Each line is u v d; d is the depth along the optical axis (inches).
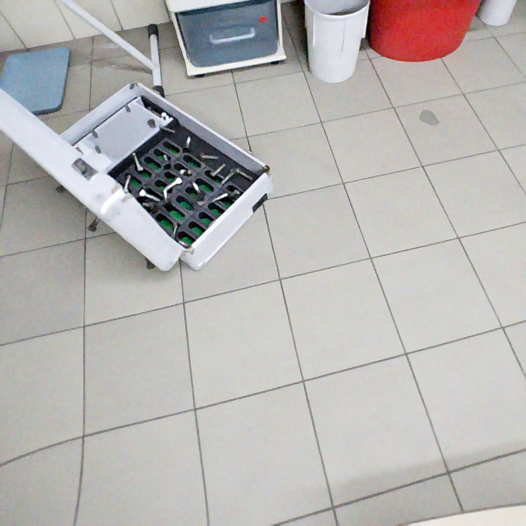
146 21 51.65
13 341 32.18
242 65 46.49
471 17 45.17
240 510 26.39
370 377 30.53
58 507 26.83
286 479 27.26
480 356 31.17
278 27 45.71
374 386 30.21
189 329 32.52
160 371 30.94
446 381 30.30
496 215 37.43
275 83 46.61
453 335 32.02
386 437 28.49
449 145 41.65
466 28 46.44
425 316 32.81
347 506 26.43
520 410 29.17
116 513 26.48
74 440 28.55
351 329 32.34
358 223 37.27
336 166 40.56
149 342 32.05
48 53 49.36
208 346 31.83
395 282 34.28
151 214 36.12
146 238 26.29
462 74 46.91
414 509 26.31
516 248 35.72
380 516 26.15
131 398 29.97
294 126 43.29
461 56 48.48
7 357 31.52
